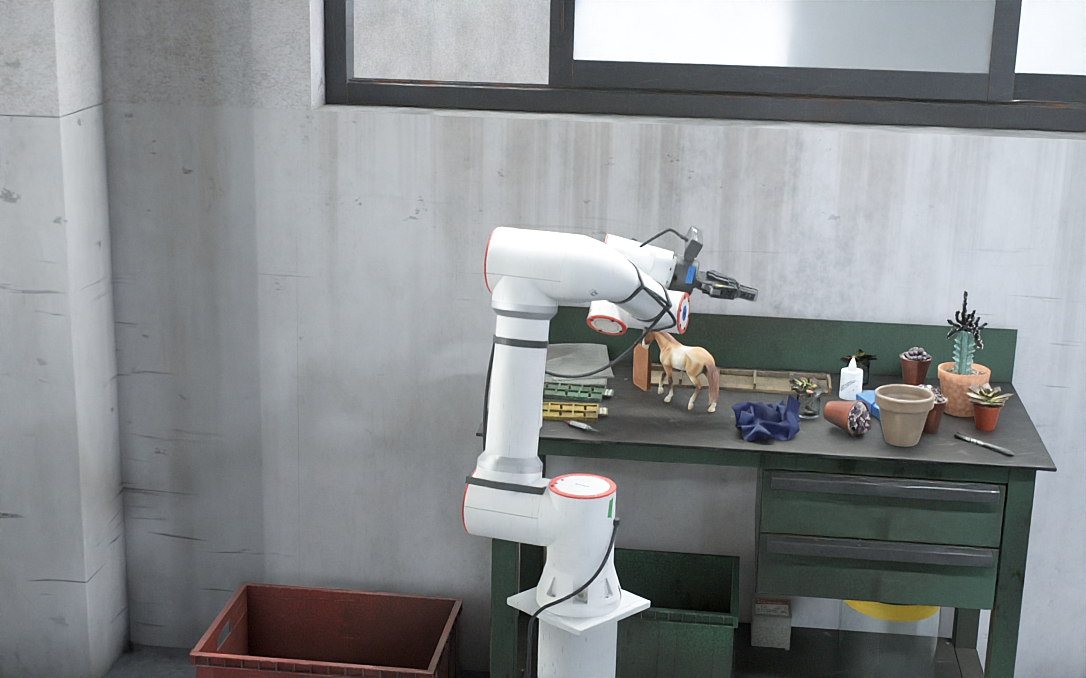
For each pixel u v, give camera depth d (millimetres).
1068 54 3610
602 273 2794
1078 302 3577
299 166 3719
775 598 3775
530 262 2810
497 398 2860
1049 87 3624
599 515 2806
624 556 3705
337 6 3731
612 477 3822
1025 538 3163
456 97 3752
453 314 3766
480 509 2863
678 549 3849
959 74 3606
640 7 3665
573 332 3716
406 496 3901
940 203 3558
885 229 3588
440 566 3939
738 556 3682
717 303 3680
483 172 3668
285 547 3978
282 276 3794
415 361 3808
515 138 3638
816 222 3603
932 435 3258
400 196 3707
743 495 3793
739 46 3660
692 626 3410
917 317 3630
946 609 3804
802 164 3573
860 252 3608
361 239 3746
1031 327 3604
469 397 3814
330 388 3853
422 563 3942
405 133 3667
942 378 3369
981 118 3616
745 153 3583
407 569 3952
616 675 3459
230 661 3480
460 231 3711
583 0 3677
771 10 3631
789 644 3695
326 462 3904
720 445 3173
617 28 3684
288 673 3470
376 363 3821
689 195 3623
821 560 3228
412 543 3932
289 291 3801
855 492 3153
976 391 3294
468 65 6096
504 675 3384
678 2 3652
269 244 3777
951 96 3621
